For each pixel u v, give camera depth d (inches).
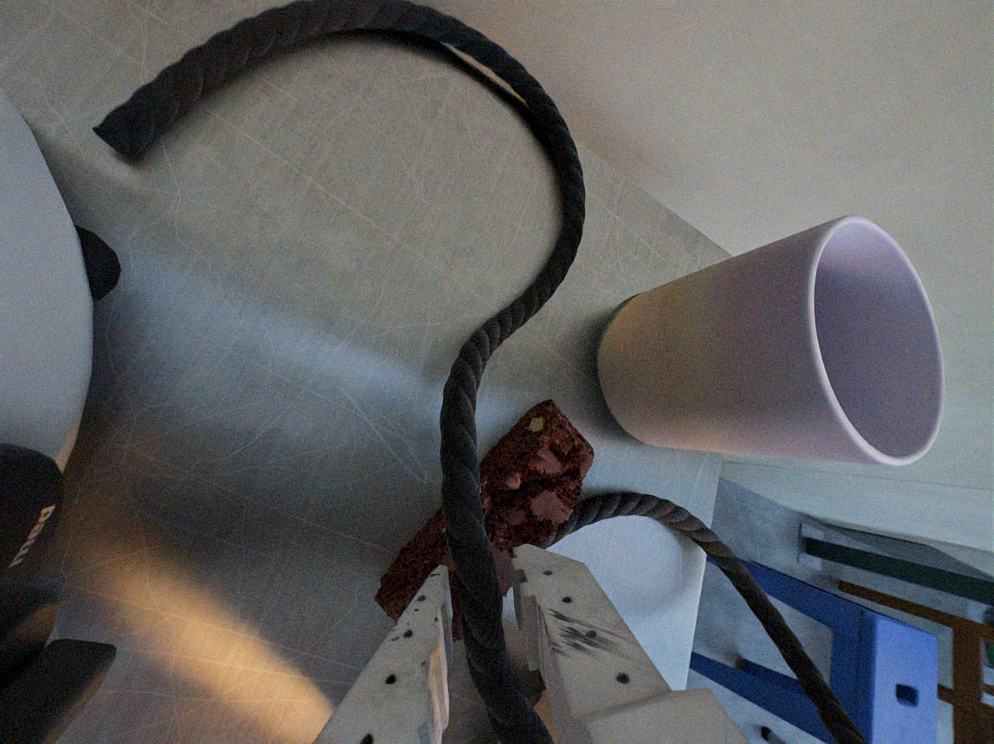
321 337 5.26
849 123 8.48
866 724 31.05
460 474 3.74
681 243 8.48
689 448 6.08
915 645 34.79
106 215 4.49
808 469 34.72
